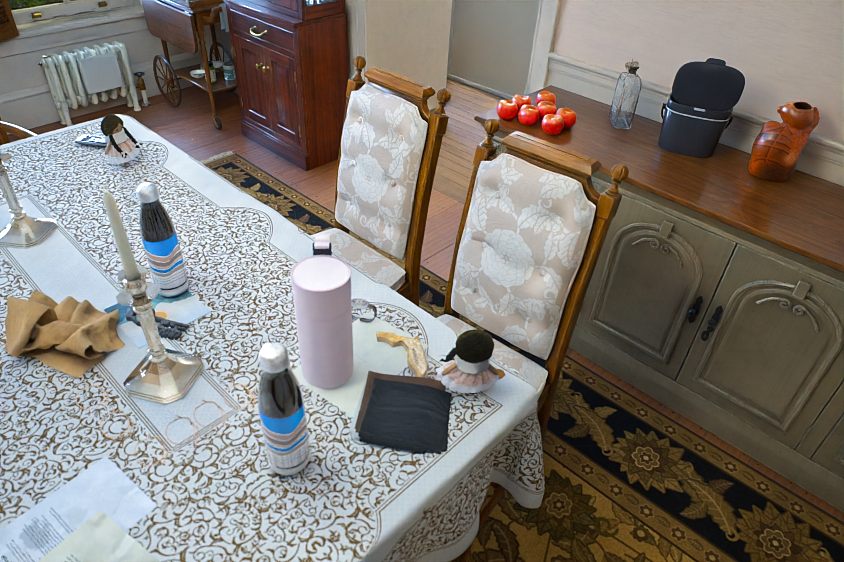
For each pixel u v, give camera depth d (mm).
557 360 1572
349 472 1003
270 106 3374
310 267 1039
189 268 1416
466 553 1544
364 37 3106
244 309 1311
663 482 1883
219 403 1105
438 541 1106
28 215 1562
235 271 1415
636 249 1973
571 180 1379
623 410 2108
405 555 1029
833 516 1813
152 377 1108
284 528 920
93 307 1257
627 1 2115
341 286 1003
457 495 1066
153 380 1106
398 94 1742
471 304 1641
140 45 3938
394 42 3254
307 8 2913
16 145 1858
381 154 1773
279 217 1591
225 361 1188
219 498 955
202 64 3894
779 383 1819
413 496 972
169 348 1209
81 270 1392
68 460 995
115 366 1164
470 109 4190
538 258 1457
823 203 1774
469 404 1130
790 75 1863
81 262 1416
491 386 1132
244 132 3683
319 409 1105
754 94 1958
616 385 2211
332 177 3342
